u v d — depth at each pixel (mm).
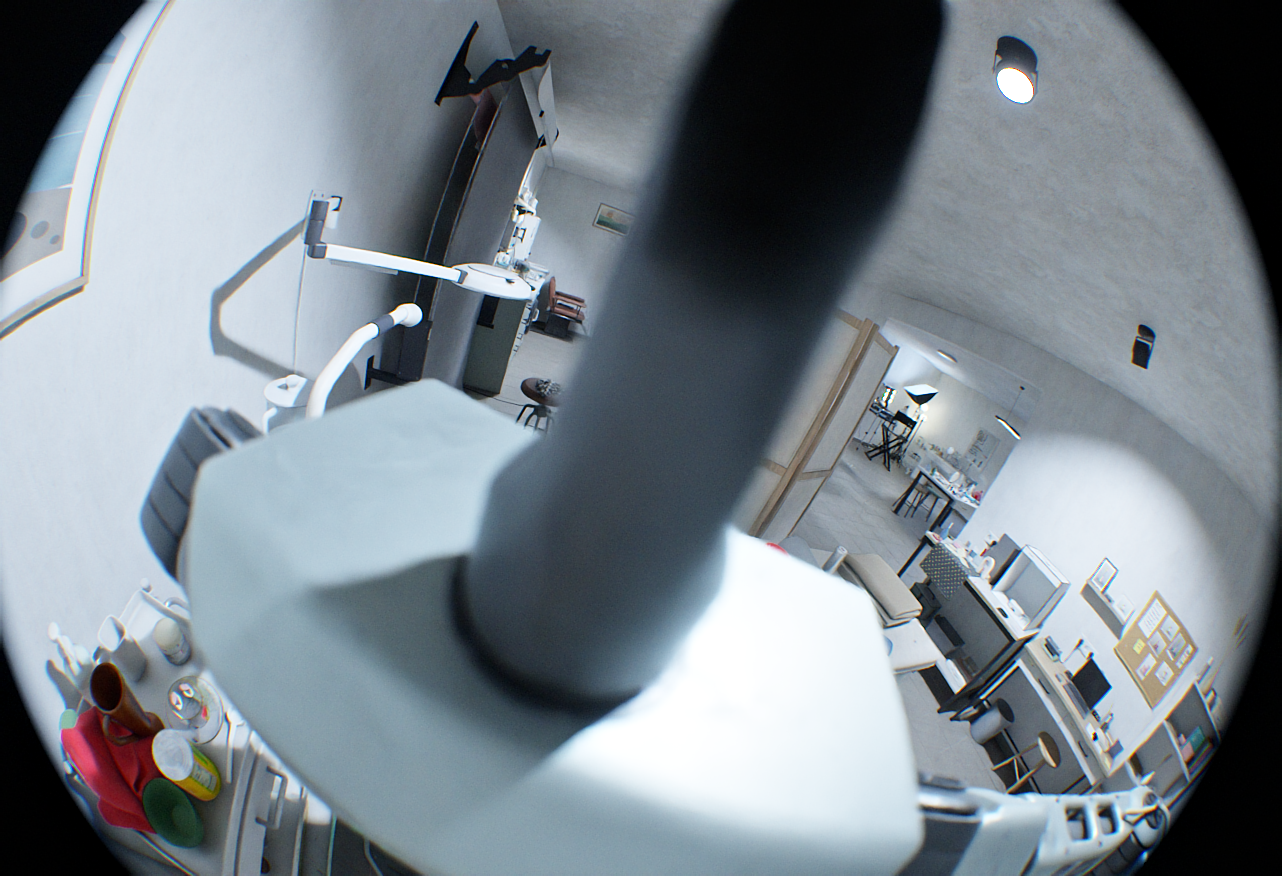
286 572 87
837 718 113
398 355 2071
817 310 52
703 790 81
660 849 68
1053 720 1252
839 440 1827
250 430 165
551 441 68
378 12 473
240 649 74
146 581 326
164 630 289
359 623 87
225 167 374
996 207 1085
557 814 70
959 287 2364
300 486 114
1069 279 1055
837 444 1839
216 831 138
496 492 86
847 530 3889
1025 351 2287
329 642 80
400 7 529
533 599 79
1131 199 342
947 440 7623
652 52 1274
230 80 239
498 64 1097
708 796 79
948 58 515
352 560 102
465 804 69
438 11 695
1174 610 624
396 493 135
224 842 134
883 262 3063
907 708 1828
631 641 81
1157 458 1026
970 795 107
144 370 354
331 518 111
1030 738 1353
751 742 98
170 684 261
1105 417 1514
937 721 1752
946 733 1660
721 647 131
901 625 1396
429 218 1738
